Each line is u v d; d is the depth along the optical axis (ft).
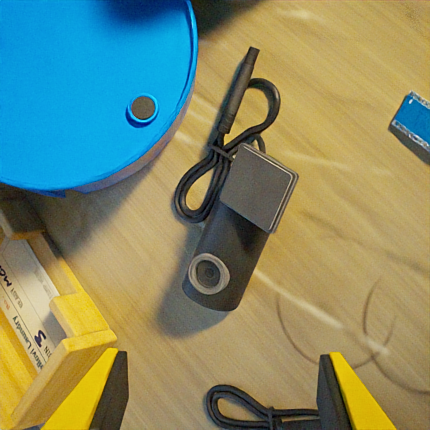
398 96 0.984
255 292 1.163
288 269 1.120
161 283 1.294
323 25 1.054
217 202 1.085
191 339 1.256
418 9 0.953
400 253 0.997
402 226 0.993
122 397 0.429
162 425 1.315
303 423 1.072
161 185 1.281
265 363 1.157
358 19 1.015
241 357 1.187
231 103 1.128
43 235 1.483
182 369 1.274
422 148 0.966
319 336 1.089
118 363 0.431
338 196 1.057
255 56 1.113
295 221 1.107
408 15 0.963
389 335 1.013
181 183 1.237
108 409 0.376
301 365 1.112
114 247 1.367
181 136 1.246
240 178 1.024
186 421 1.275
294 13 1.085
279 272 1.131
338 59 1.042
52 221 1.486
